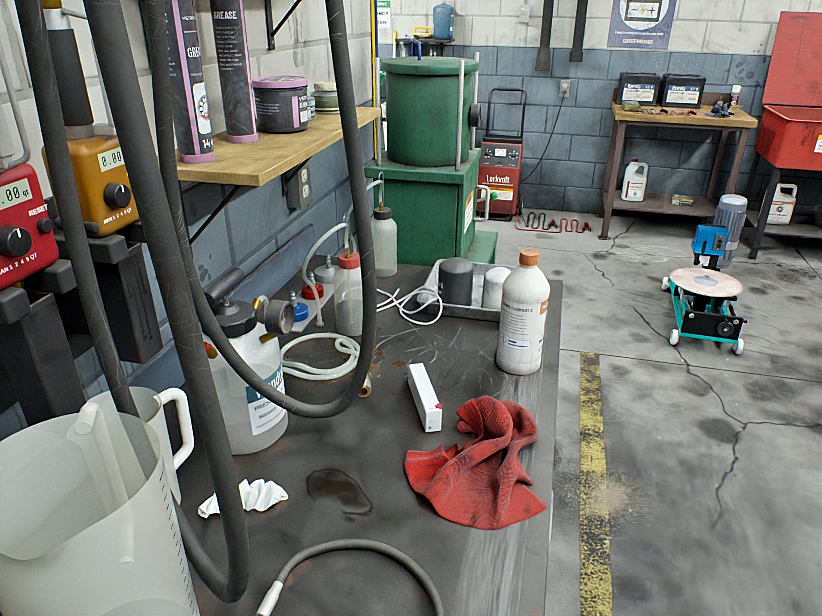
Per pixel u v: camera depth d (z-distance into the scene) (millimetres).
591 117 4438
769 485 2092
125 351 787
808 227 3940
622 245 4145
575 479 2120
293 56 1407
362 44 1863
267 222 1380
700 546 1857
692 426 2386
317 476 876
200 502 828
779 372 2735
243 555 502
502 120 4605
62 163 509
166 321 1051
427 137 1652
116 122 335
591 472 2152
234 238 1243
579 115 4452
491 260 2100
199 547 625
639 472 2152
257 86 1085
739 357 2850
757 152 4041
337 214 1828
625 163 4528
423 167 1690
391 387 1078
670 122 3788
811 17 3751
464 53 4451
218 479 450
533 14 4219
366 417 1000
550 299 1397
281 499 833
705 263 3150
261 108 1106
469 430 953
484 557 750
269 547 761
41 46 462
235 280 857
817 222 3934
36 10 450
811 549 1843
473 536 779
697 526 1928
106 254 686
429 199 1703
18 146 715
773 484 2096
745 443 2293
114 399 614
